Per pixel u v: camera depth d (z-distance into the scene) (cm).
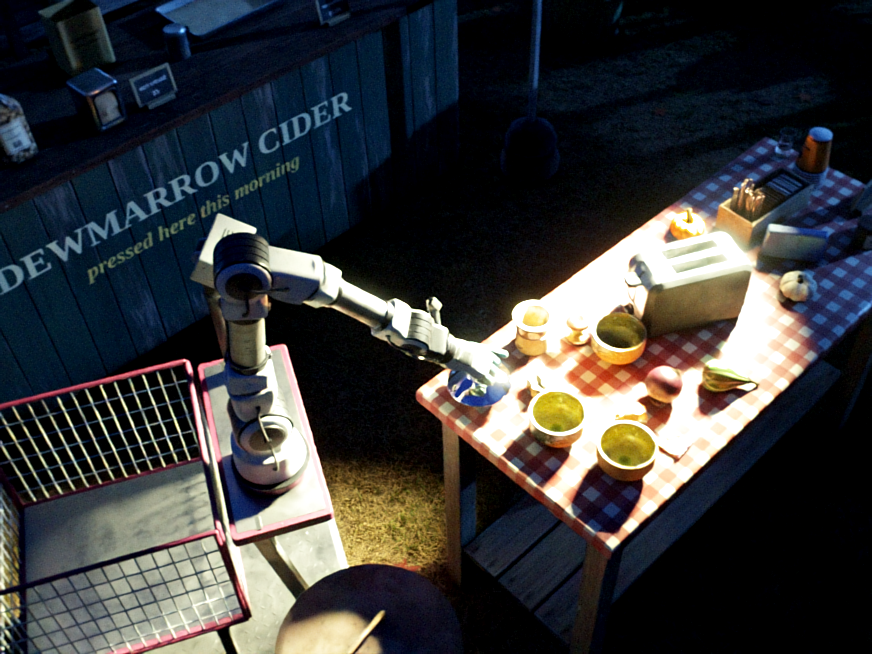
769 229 244.8
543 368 226.9
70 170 284.2
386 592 218.0
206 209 335.6
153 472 256.7
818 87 461.1
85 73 292.2
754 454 286.4
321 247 389.0
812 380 305.1
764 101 454.1
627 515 198.6
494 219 401.4
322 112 349.5
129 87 313.6
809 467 311.4
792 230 244.0
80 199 297.7
